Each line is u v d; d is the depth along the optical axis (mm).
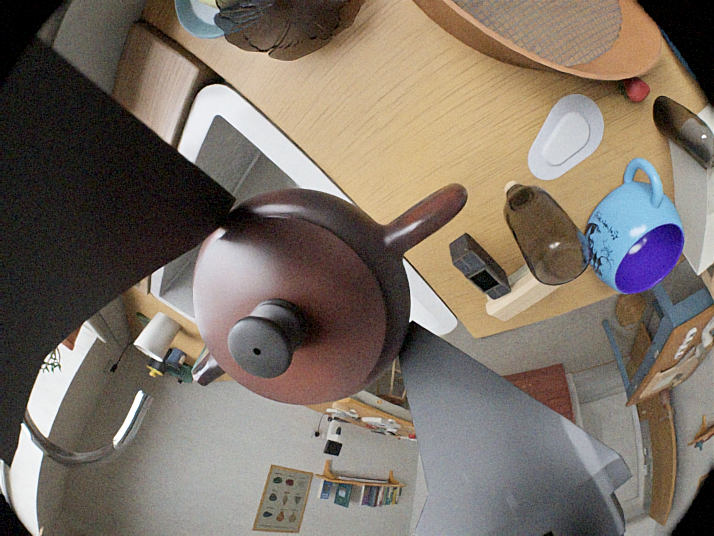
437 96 134
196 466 1232
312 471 1827
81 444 743
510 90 116
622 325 1203
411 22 99
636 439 1782
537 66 78
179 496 1047
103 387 994
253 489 1421
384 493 2067
